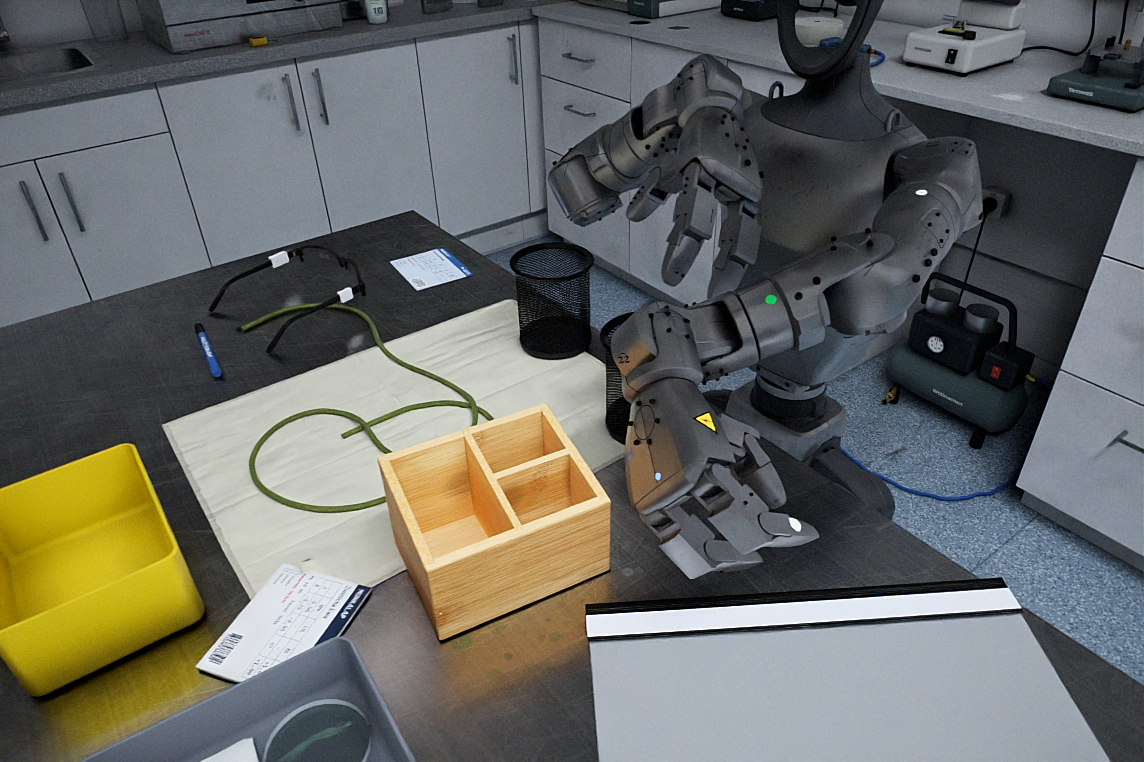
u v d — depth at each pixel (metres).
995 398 2.007
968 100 1.607
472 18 2.587
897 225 0.627
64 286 2.248
